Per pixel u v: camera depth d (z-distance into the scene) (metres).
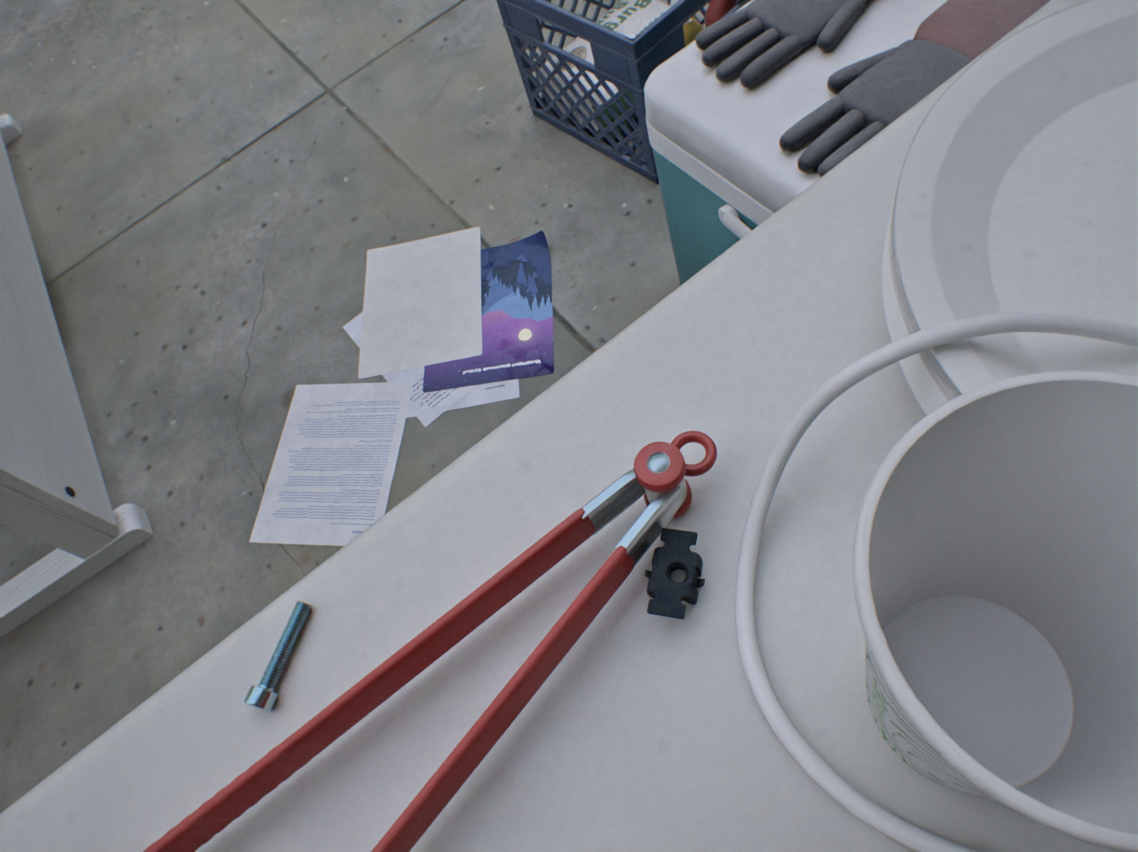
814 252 0.298
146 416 1.346
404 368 1.265
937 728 0.118
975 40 0.772
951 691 0.213
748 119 0.822
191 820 0.224
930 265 0.236
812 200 0.310
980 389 0.143
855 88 0.777
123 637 1.148
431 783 0.214
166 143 1.721
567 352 1.211
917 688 0.215
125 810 0.255
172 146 1.710
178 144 1.709
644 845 0.217
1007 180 0.259
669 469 0.236
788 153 0.788
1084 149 0.260
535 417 0.291
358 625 0.268
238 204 1.562
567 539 0.246
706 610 0.244
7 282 1.340
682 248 1.086
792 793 0.215
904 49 0.790
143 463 1.298
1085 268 0.239
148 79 1.867
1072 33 0.267
